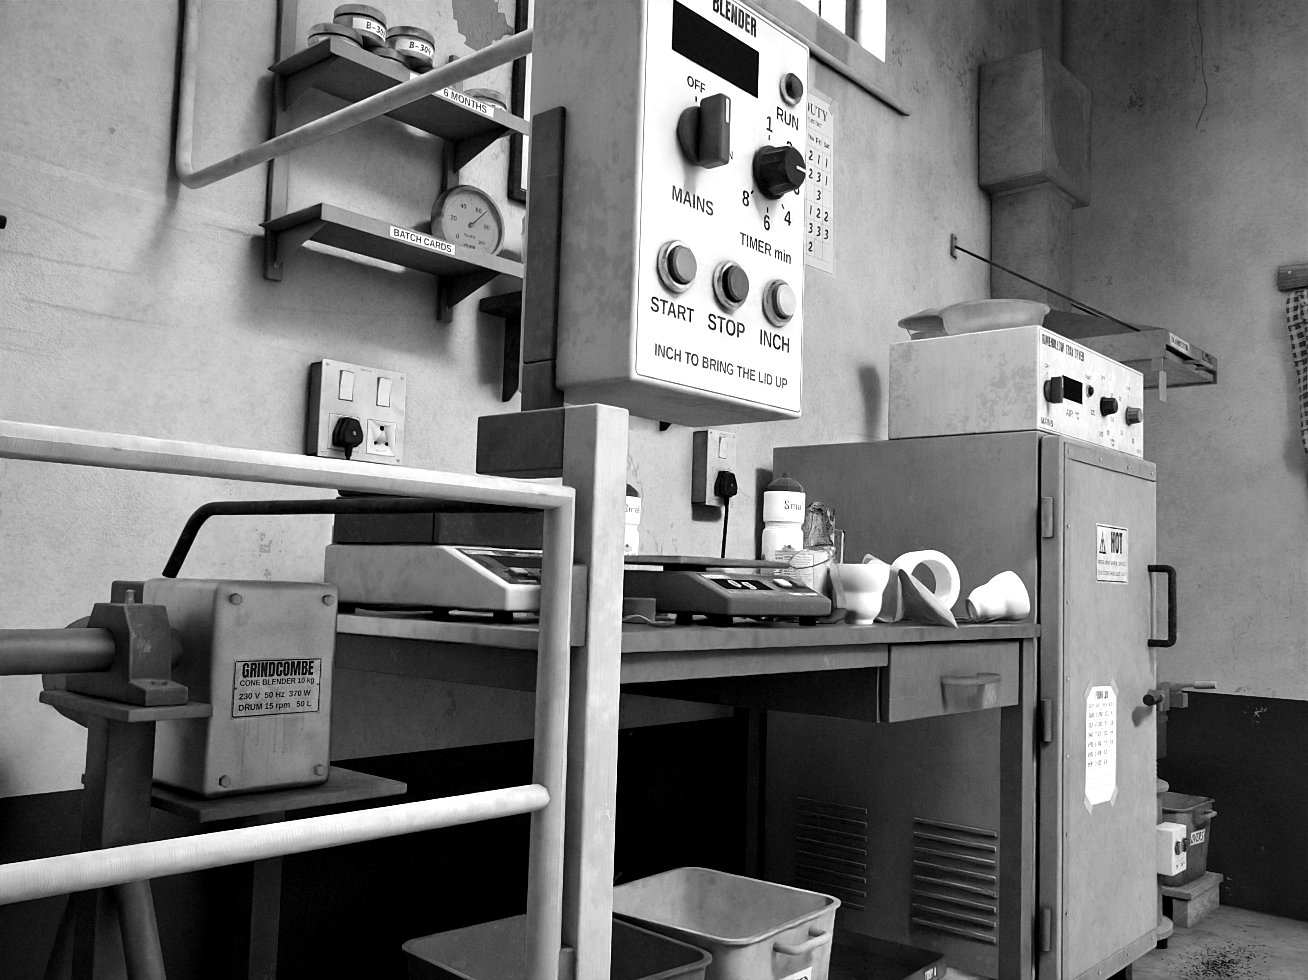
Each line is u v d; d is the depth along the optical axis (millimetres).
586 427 716
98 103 1420
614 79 773
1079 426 2178
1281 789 3211
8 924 1319
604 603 711
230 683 956
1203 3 3514
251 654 971
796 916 1665
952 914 2061
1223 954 2821
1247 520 3322
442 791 1793
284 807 957
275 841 547
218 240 1535
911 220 2990
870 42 2937
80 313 1397
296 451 1615
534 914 679
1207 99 3485
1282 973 2698
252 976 1459
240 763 961
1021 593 1886
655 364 761
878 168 2867
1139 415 2362
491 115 1681
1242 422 3351
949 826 2077
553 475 777
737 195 835
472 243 1763
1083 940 2018
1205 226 3460
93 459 487
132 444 498
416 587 1342
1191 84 3519
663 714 2196
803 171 856
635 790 2130
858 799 2207
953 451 2132
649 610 1378
